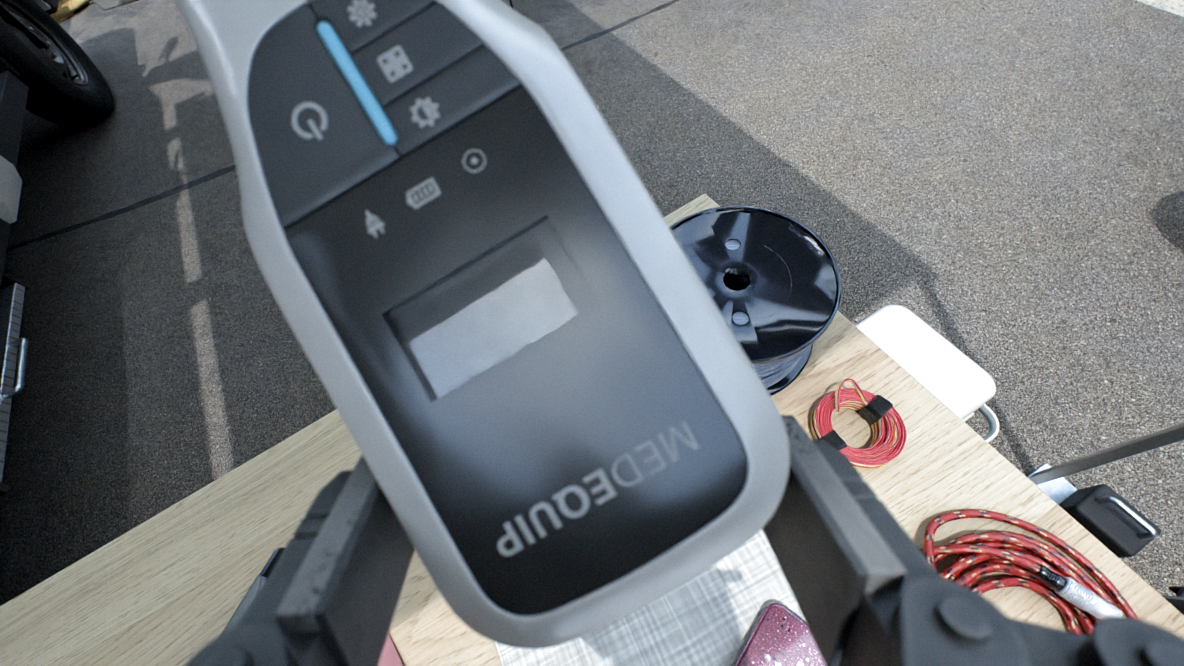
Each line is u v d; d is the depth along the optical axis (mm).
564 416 74
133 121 2622
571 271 76
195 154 2358
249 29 74
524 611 74
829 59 1949
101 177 2392
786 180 1668
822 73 1914
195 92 2673
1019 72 1745
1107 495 991
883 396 419
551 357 74
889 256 1454
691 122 1895
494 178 75
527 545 74
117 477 1506
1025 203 1470
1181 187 1412
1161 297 1263
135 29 3249
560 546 73
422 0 74
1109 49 1730
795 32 2073
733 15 2210
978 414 1193
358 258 76
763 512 75
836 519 71
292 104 75
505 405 74
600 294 74
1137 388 1165
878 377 428
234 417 1547
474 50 75
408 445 75
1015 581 333
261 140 76
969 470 380
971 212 1485
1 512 1511
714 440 73
